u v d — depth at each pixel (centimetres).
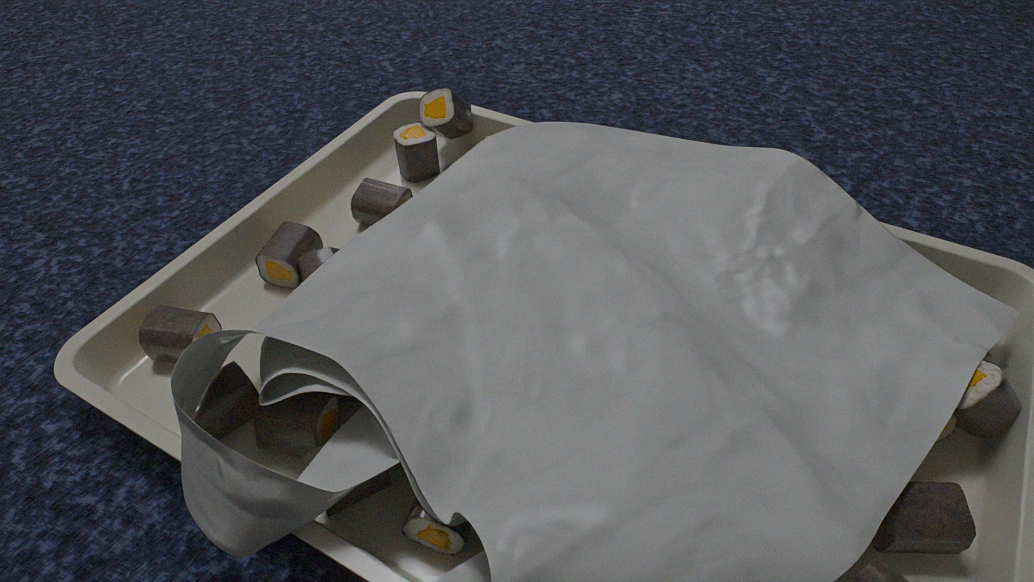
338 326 34.5
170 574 31.6
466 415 33.1
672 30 67.8
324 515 33.2
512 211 40.6
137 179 53.4
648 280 35.5
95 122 59.5
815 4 70.7
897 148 52.7
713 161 44.6
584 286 35.2
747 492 26.0
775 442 28.4
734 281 38.5
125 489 34.7
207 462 28.4
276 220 46.9
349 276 39.4
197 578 31.4
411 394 31.9
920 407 32.1
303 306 37.7
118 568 31.8
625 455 27.1
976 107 56.3
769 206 40.0
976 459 34.1
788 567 24.3
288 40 69.2
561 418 31.3
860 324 36.0
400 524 32.8
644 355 31.3
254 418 34.2
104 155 55.8
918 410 32.0
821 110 56.8
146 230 49.0
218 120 59.0
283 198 47.0
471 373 35.3
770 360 35.0
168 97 62.0
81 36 71.5
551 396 32.3
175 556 32.1
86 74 65.6
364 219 47.2
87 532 33.1
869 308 36.6
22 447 36.6
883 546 30.4
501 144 47.1
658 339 31.8
